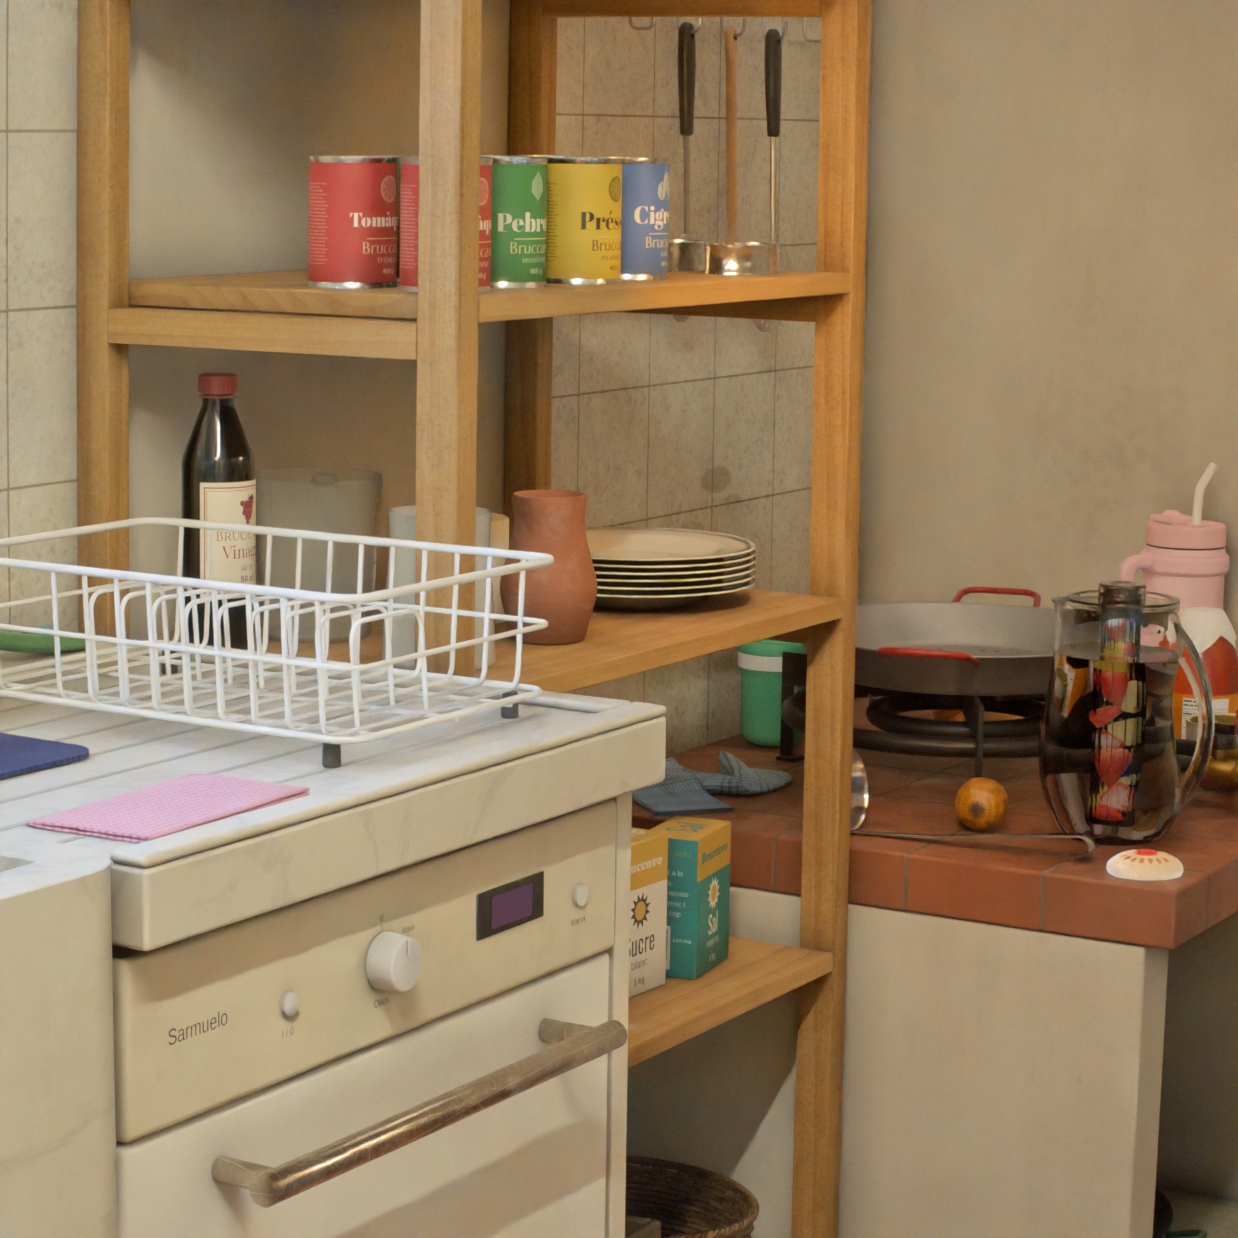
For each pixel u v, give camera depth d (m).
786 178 3.805
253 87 2.910
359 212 2.650
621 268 2.876
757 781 3.491
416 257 2.605
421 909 2.216
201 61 2.841
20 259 2.645
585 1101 2.444
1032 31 3.859
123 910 1.921
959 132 3.926
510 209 2.689
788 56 3.782
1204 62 3.752
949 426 3.982
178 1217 2.010
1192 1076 3.838
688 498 3.668
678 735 3.698
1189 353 3.808
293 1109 2.110
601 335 3.469
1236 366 3.779
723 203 3.677
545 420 3.322
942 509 4.001
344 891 2.135
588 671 2.739
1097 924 3.102
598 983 2.445
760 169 3.747
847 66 3.078
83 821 2.009
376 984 2.164
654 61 3.513
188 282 2.735
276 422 2.990
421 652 2.255
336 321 2.577
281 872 2.028
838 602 3.141
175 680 2.439
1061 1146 3.150
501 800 2.248
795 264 3.844
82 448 2.729
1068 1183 3.151
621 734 2.386
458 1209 2.299
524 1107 2.367
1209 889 3.137
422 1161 2.252
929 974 3.203
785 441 3.862
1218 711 3.590
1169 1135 3.862
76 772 2.188
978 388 3.955
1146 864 3.100
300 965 2.096
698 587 3.006
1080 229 3.860
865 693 3.605
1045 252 3.887
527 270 2.703
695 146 3.609
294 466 3.021
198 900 1.955
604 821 2.423
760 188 3.751
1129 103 3.807
